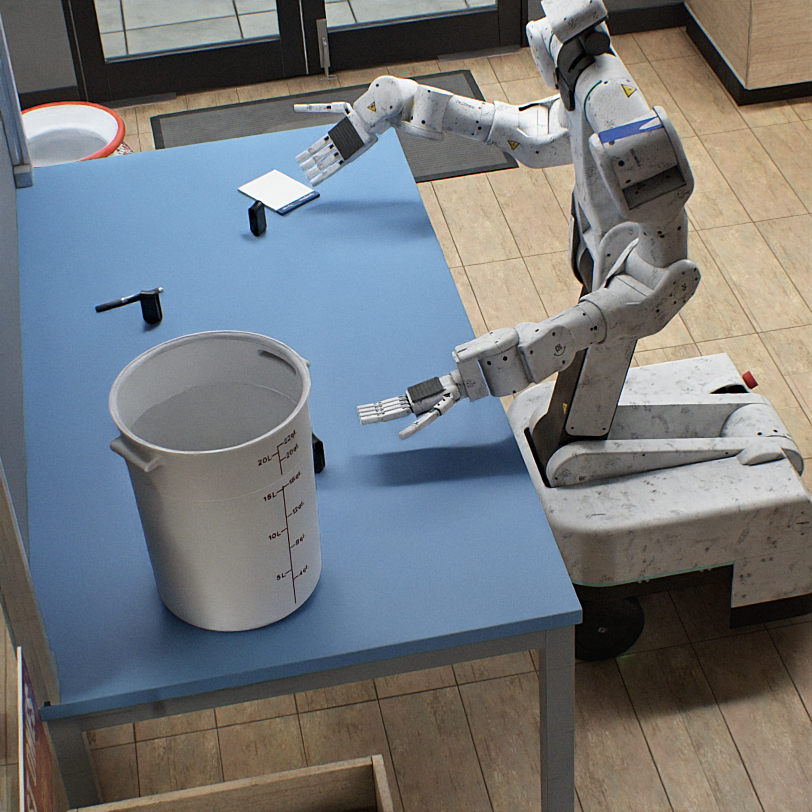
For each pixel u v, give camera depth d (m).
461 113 3.523
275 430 2.521
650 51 5.867
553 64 3.313
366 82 5.812
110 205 3.779
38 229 3.719
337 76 5.861
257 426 2.814
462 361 2.978
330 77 5.855
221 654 2.707
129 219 3.729
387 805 2.505
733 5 5.423
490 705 3.629
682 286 3.121
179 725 3.637
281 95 5.777
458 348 3.016
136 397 2.692
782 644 3.714
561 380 3.575
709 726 3.548
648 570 3.546
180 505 2.570
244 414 2.807
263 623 2.730
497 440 3.075
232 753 3.568
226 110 5.706
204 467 2.516
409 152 5.422
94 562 2.889
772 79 5.418
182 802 2.544
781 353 4.514
